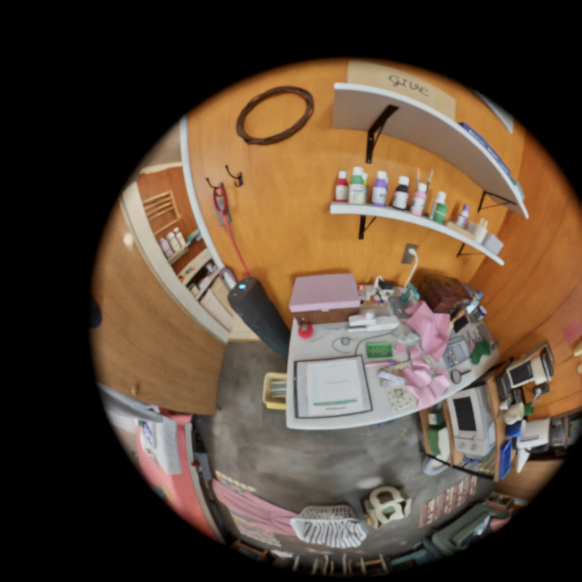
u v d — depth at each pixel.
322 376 0.371
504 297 0.377
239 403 0.756
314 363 0.396
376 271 0.585
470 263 0.531
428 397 0.327
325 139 0.116
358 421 0.296
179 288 0.434
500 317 0.419
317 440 0.689
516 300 0.289
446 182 0.203
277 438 0.644
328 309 0.427
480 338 0.477
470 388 0.369
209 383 0.673
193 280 0.754
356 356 0.421
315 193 0.278
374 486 0.401
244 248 0.372
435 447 0.475
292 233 0.383
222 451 0.352
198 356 0.621
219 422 0.554
